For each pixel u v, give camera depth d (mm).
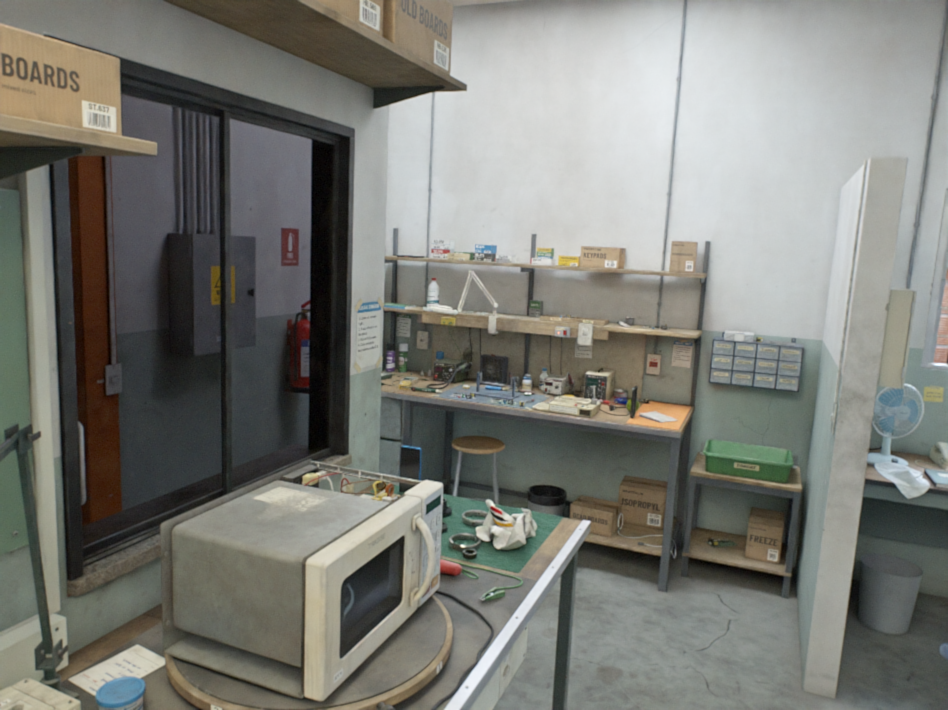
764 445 4036
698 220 4021
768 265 3912
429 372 4667
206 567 1270
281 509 1395
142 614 1557
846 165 3711
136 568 1535
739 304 3994
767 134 3834
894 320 2636
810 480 3654
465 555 1900
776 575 3952
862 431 2709
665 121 4023
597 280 4281
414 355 4816
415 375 4671
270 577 1216
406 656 1359
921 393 3710
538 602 1717
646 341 4215
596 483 4440
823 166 3752
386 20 1785
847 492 2755
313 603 1163
